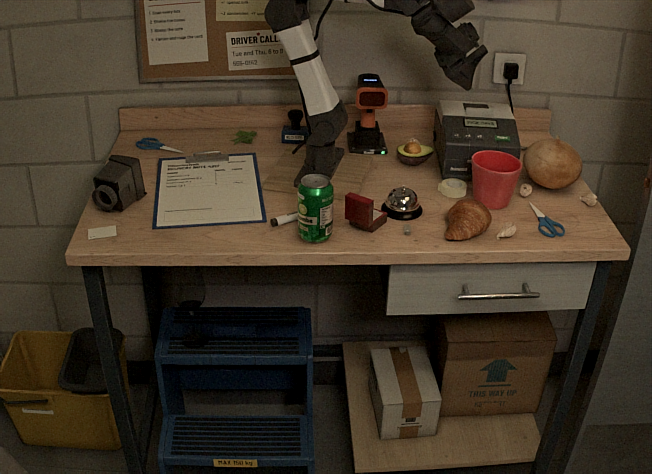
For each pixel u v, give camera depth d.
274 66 1.801
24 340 2.163
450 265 1.462
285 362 1.862
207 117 1.861
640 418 1.801
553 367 2.408
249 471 2.056
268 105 1.856
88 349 2.150
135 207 1.527
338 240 1.437
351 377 2.114
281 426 1.918
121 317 2.206
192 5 1.703
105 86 1.817
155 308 2.126
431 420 1.884
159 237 1.430
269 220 1.494
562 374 1.680
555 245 1.440
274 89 1.853
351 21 1.768
